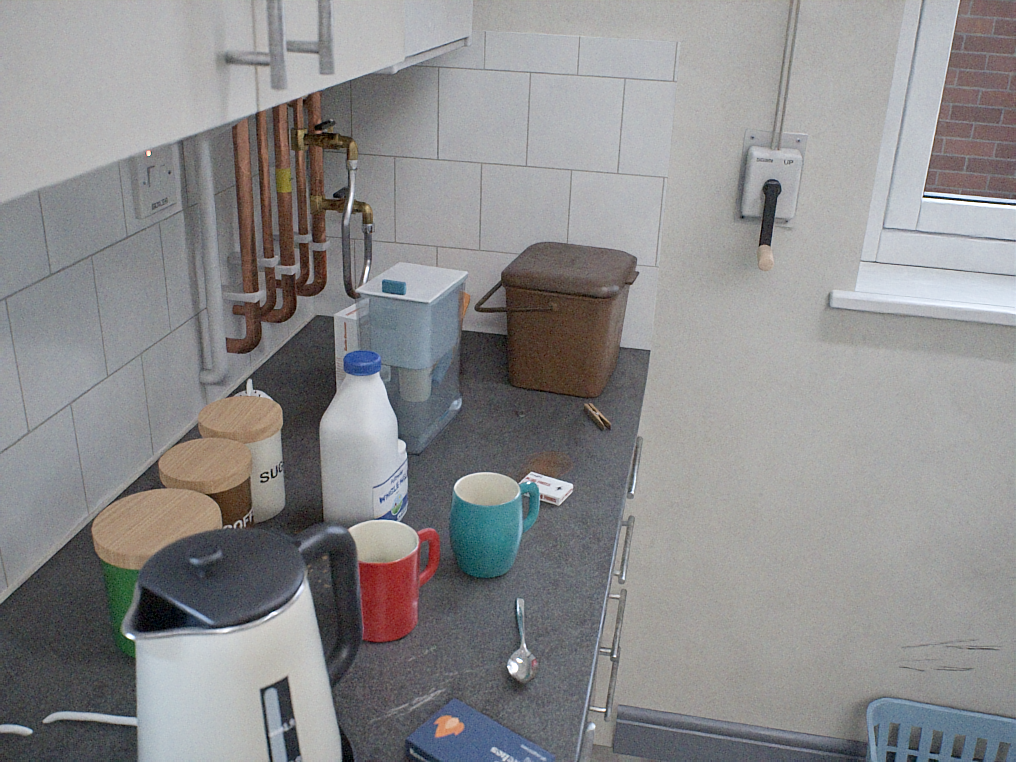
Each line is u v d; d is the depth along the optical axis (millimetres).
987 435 1635
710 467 1760
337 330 1432
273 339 1621
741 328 1649
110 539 887
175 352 1305
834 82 1469
